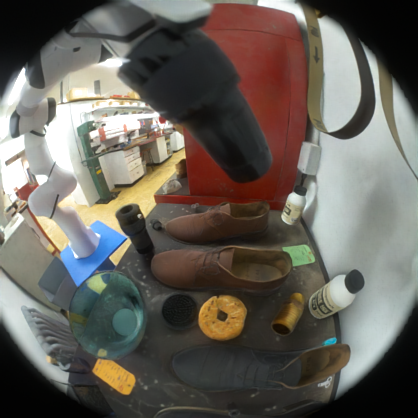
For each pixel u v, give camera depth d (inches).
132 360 4.75
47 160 10.23
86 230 19.18
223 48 8.59
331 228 10.53
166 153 158.22
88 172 78.69
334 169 9.96
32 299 12.02
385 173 3.49
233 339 6.53
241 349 5.19
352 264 6.60
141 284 10.20
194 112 2.42
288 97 11.17
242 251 9.85
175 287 9.95
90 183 82.30
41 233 33.44
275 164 17.10
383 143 2.99
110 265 24.61
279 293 8.90
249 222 12.37
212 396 2.86
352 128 4.04
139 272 11.18
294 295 7.63
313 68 4.97
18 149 40.86
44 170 10.20
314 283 8.83
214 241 13.73
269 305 8.26
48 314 14.18
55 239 55.17
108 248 20.80
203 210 18.67
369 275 4.31
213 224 13.09
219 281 9.00
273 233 14.46
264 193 20.18
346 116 6.18
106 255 19.50
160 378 3.93
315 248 11.91
